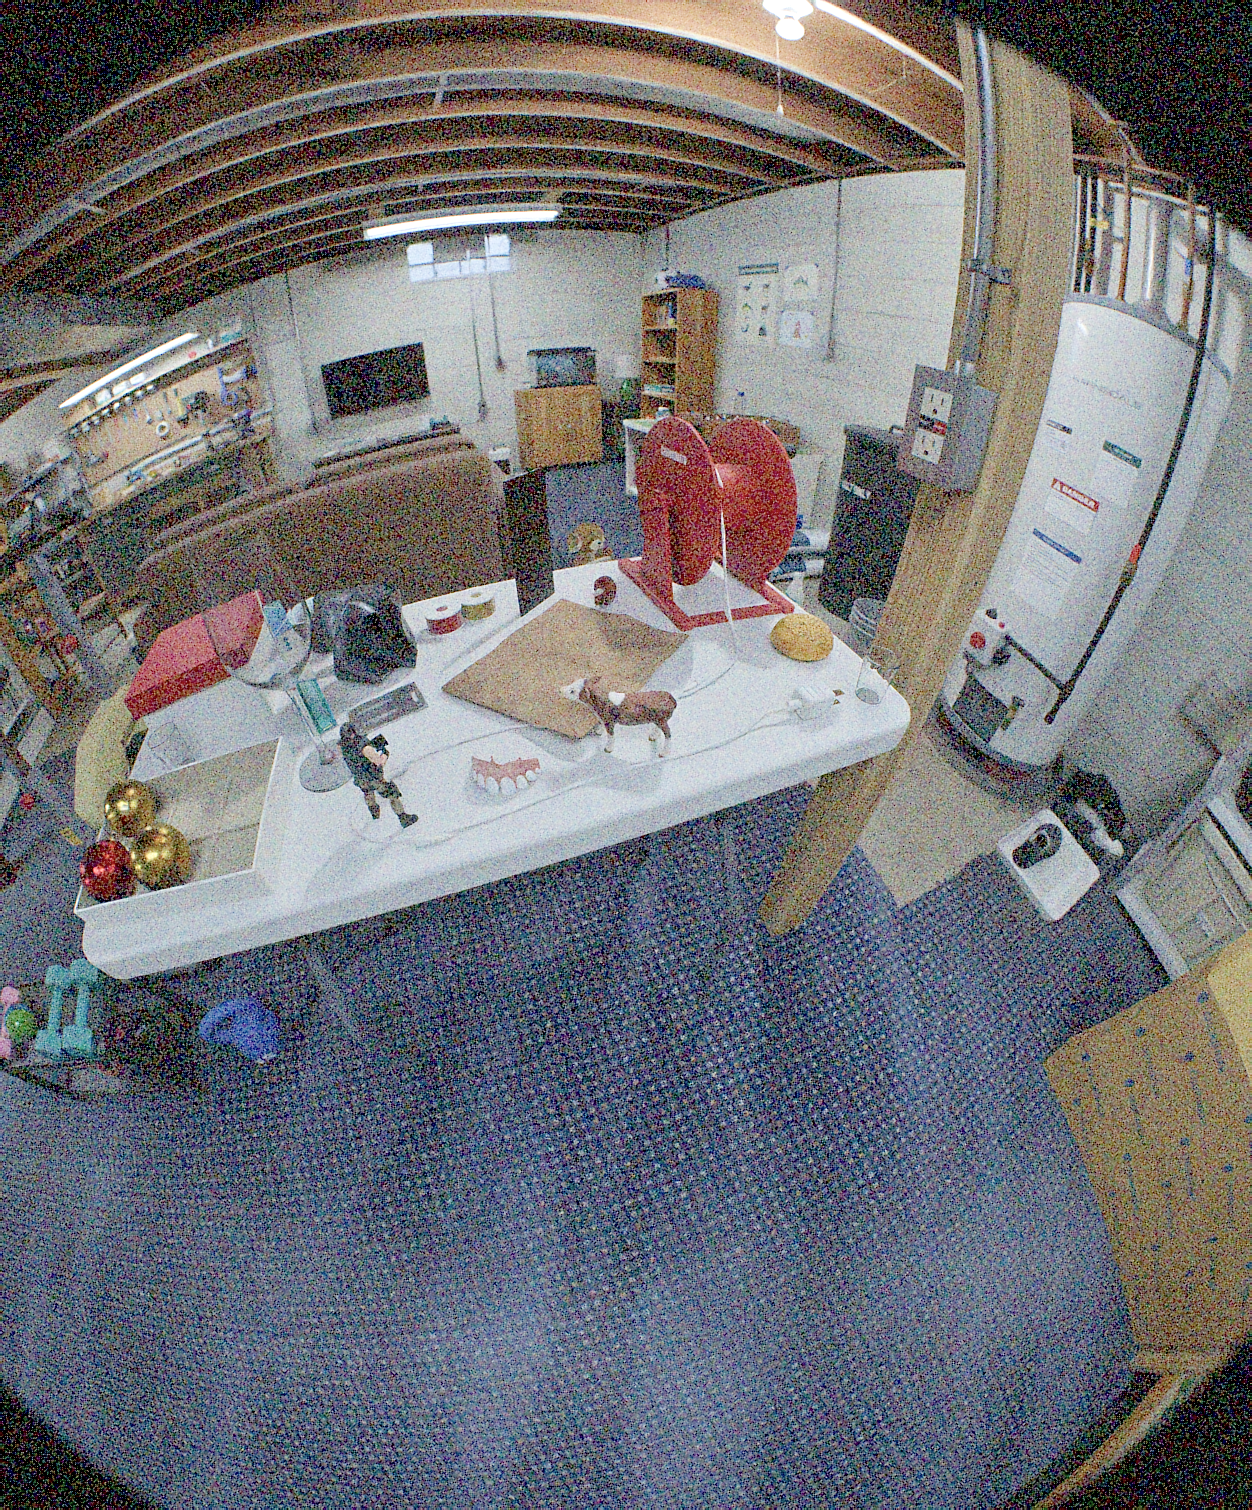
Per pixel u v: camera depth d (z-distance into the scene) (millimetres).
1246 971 309
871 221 1060
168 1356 308
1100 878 1081
